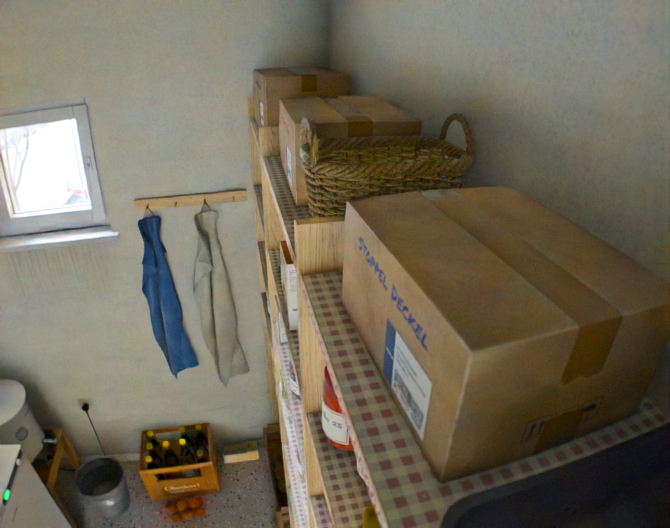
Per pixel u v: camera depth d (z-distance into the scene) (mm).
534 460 378
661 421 404
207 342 2203
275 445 2609
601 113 483
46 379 2170
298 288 691
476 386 308
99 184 1882
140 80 1666
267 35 1704
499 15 650
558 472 299
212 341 2214
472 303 341
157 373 2308
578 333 315
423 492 355
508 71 655
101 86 1636
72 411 2299
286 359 1355
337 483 678
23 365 2100
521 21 600
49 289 1958
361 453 394
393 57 1115
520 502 291
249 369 2389
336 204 705
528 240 444
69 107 1700
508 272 385
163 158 1830
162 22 1586
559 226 476
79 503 2227
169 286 2013
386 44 1151
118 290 2047
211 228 1959
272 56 1746
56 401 2246
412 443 403
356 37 1402
